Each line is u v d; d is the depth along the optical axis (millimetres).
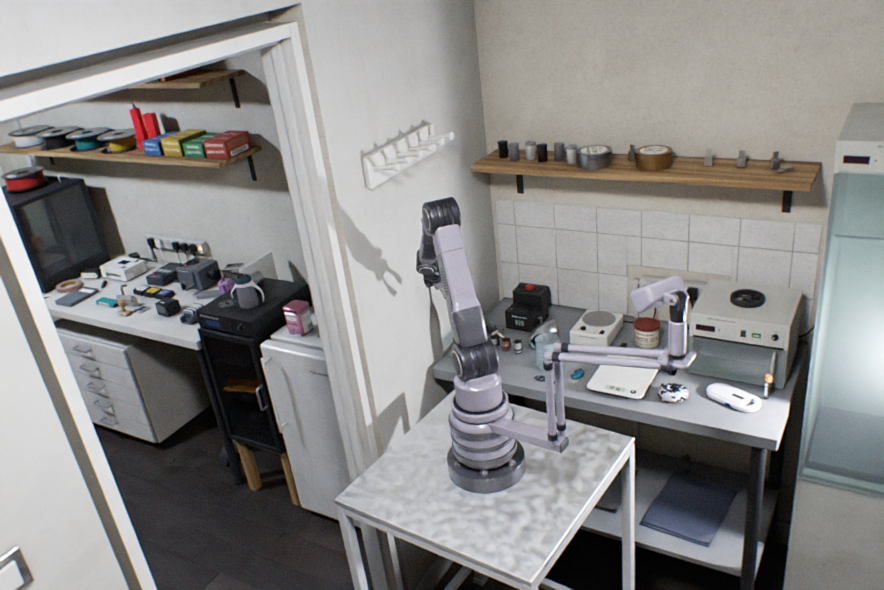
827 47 2068
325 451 2998
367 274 2223
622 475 2139
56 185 3810
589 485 1944
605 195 2585
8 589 1383
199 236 3770
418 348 2527
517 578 1712
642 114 2401
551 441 1783
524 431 1855
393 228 2304
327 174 2033
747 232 2394
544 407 3138
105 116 3725
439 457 2115
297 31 1837
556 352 1674
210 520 3328
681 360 1522
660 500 2679
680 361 1521
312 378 2836
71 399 1456
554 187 2668
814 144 2191
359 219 2153
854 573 2328
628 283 2689
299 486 3200
